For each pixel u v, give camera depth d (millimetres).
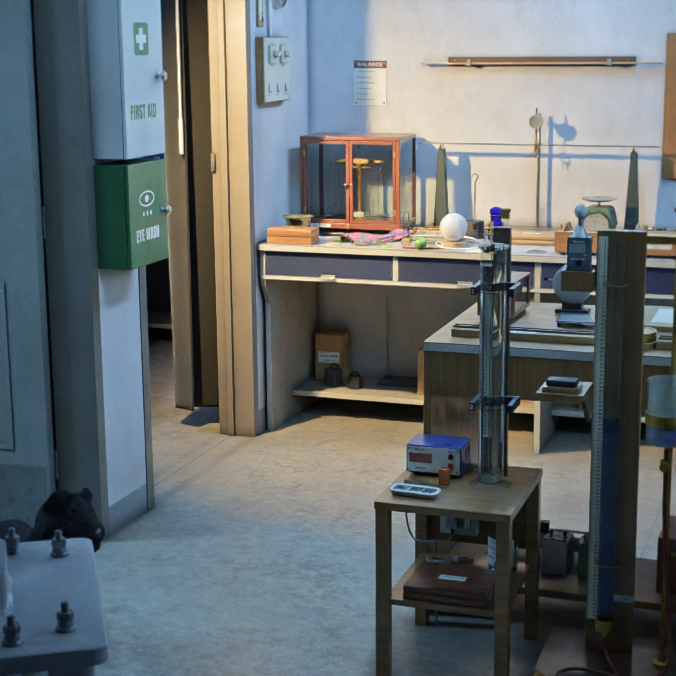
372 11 6076
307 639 3908
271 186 5902
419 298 6263
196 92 5786
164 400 6493
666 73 5711
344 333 6304
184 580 4341
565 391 3479
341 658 3787
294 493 5156
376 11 6070
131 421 4834
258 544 4642
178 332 5973
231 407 5877
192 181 5868
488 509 3494
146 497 4977
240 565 4459
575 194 5944
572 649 3711
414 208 6130
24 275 4531
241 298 5777
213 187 5720
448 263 5529
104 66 4399
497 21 5908
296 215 5946
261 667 3737
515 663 3747
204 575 4379
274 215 5953
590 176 5909
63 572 2106
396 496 3599
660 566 3880
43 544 2223
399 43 6065
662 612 3586
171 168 5845
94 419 4601
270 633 3950
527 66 5904
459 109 6036
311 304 6336
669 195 5818
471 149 6053
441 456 3733
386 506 3556
